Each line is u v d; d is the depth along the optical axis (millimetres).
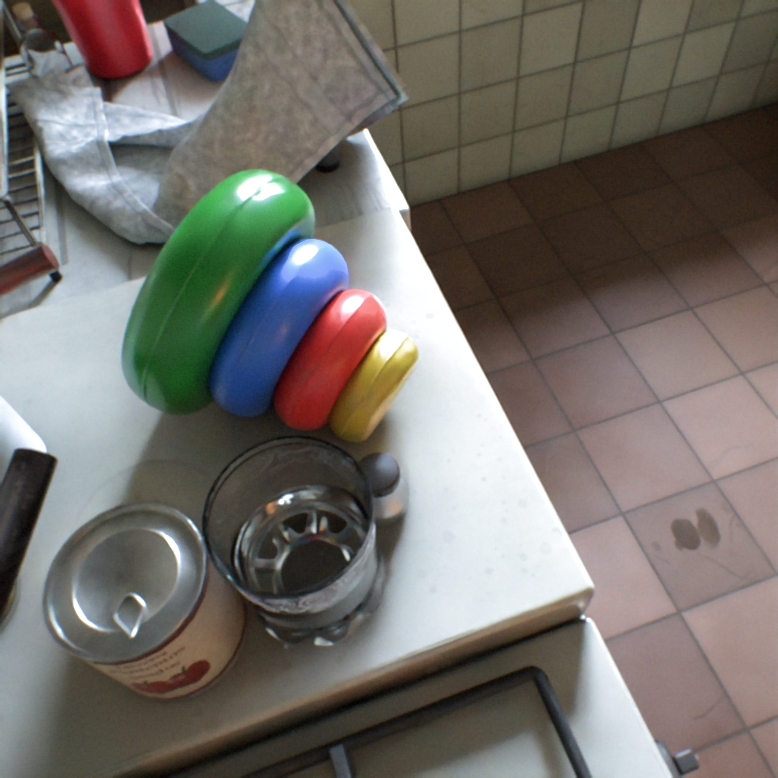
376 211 583
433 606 394
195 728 366
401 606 395
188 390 390
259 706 370
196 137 572
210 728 366
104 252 598
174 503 441
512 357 1596
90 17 689
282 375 402
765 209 1811
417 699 400
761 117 2023
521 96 1742
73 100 677
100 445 470
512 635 406
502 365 1585
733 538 1323
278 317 378
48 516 442
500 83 1695
